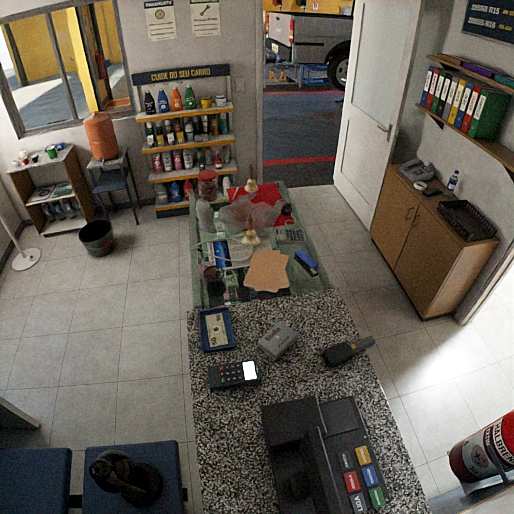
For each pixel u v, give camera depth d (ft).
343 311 3.991
